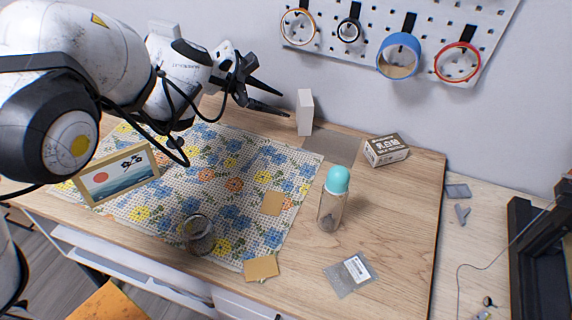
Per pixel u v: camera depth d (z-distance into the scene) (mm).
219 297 847
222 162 951
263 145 997
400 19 788
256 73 1069
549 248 807
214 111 1086
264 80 1076
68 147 355
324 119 1098
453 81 798
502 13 730
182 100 715
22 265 449
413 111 964
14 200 854
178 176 915
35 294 1496
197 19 1010
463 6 727
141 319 834
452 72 829
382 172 953
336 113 1065
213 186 898
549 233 748
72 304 1474
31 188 483
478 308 788
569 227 682
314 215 856
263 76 1067
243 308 837
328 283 749
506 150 946
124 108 548
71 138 355
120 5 1077
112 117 1051
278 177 925
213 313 1075
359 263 772
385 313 714
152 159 857
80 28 413
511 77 811
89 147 382
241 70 842
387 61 867
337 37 828
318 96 1045
